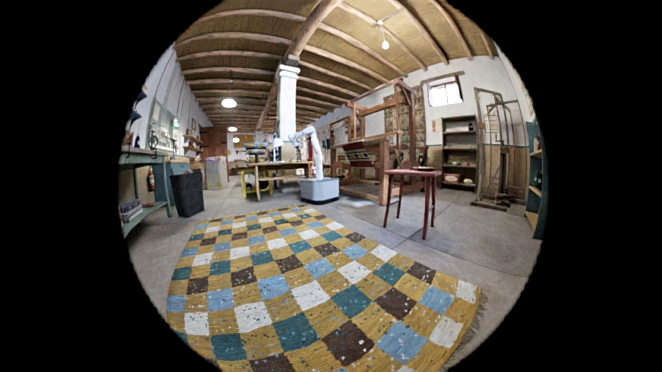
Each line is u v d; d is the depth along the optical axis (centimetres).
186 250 64.8
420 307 38.5
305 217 133.7
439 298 39.9
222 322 29.6
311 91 397.8
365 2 105.5
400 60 245.1
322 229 108.3
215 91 296.4
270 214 141.5
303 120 687.4
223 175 317.7
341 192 250.8
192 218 119.7
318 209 159.8
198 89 266.0
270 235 97.7
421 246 79.0
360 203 179.8
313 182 173.8
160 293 24.6
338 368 20.9
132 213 45.0
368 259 71.0
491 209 120.8
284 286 52.9
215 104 378.5
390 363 20.4
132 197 69.8
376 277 57.7
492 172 182.9
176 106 189.9
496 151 170.9
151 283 24.7
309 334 32.5
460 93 204.3
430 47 179.3
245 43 170.4
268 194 244.1
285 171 249.1
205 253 67.2
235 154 835.9
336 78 341.6
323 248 82.8
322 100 485.5
